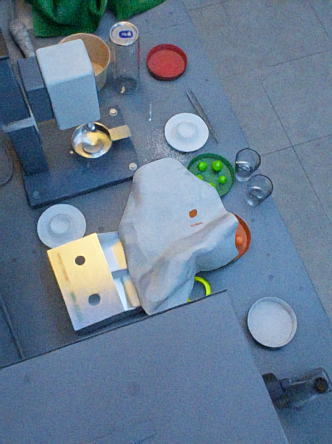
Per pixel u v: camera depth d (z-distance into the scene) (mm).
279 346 918
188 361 513
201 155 1035
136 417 492
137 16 1173
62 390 497
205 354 517
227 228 844
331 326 937
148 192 908
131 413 493
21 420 485
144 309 848
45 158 957
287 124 2142
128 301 925
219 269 965
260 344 918
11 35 1112
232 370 512
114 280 935
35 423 485
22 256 954
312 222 1987
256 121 2140
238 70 2229
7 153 1023
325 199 2026
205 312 532
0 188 1001
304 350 918
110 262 948
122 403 496
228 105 1098
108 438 482
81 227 973
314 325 936
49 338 903
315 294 957
